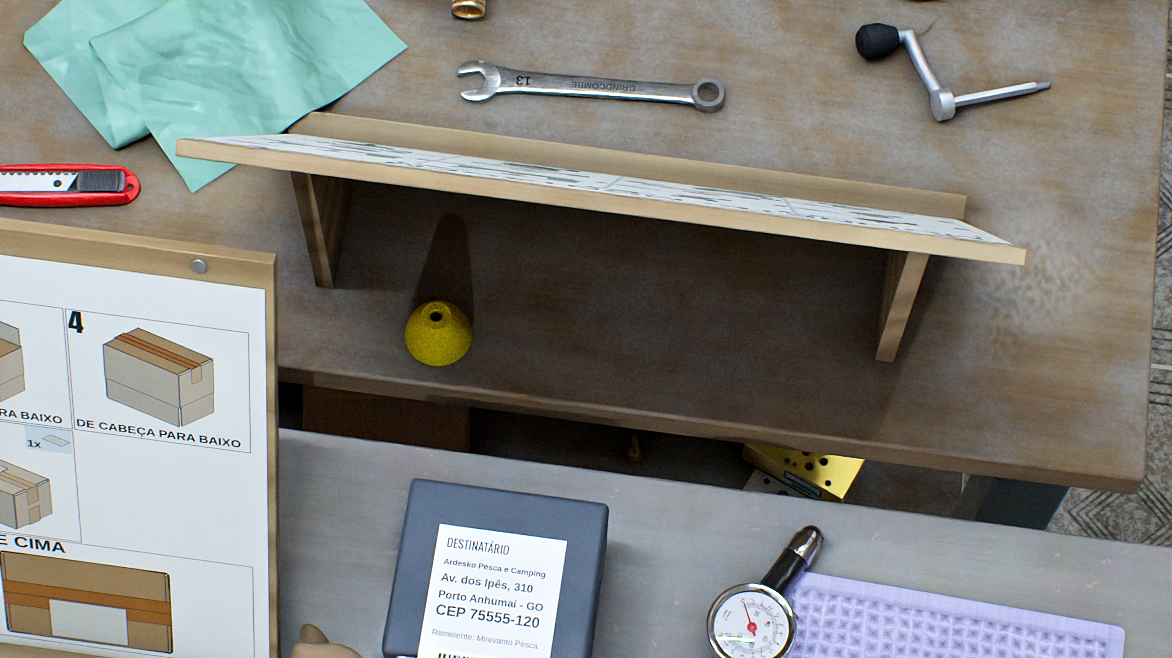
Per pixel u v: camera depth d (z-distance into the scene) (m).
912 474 2.160
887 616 1.506
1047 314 1.523
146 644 1.465
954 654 1.497
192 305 1.294
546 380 1.501
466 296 1.521
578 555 1.443
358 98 1.573
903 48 1.593
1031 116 1.576
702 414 1.494
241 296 1.286
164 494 1.384
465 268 1.529
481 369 1.503
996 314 1.522
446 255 1.532
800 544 1.502
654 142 1.564
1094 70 1.589
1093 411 1.498
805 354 1.510
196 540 1.405
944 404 1.499
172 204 1.543
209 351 1.313
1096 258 1.538
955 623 1.505
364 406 2.080
